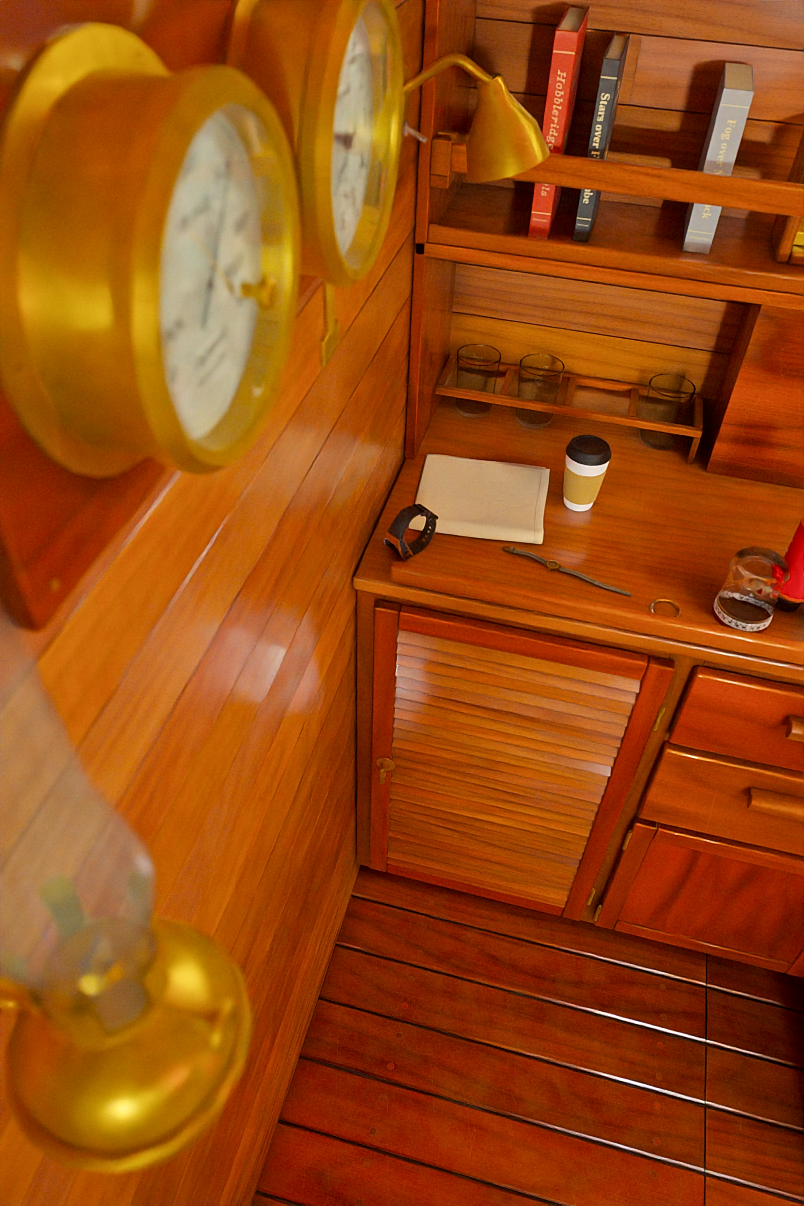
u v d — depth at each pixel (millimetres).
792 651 1114
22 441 403
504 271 1422
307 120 522
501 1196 1456
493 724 1364
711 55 1161
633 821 1458
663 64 1181
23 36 351
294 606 971
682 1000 1697
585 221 1178
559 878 1620
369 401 1119
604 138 1105
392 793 1563
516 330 1485
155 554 605
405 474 1390
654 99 1210
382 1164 1482
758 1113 1560
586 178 1082
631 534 1305
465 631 1235
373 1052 1608
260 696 914
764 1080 1600
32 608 441
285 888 1209
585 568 1247
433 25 1004
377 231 681
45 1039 384
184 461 427
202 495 664
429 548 1265
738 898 1518
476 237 1153
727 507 1361
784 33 1126
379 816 1616
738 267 1102
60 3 368
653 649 1168
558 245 1135
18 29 347
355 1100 1550
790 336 1246
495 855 1620
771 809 1282
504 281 1433
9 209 355
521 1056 1613
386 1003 1671
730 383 1352
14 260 363
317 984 1634
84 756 564
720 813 1366
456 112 1195
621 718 1284
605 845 1500
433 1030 1645
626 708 1267
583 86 1221
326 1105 1543
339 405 986
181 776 738
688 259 1113
